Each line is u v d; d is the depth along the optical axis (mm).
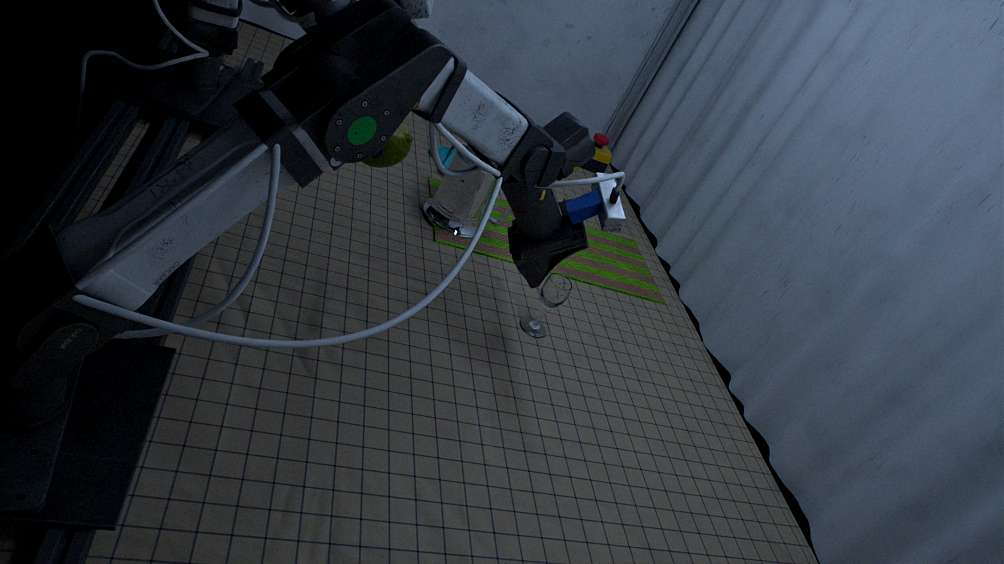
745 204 1184
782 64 1186
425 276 987
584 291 1152
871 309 912
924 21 946
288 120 499
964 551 727
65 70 2333
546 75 1586
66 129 2187
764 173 1168
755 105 1223
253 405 688
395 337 858
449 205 1083
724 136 1317
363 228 1013
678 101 1495
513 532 705
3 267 483
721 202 1254
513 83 1590
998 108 809
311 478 652
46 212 728
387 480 688
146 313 681
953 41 887
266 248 883
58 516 497
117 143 883
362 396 759
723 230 1228
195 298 765
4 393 493
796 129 1124
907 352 842
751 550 838
